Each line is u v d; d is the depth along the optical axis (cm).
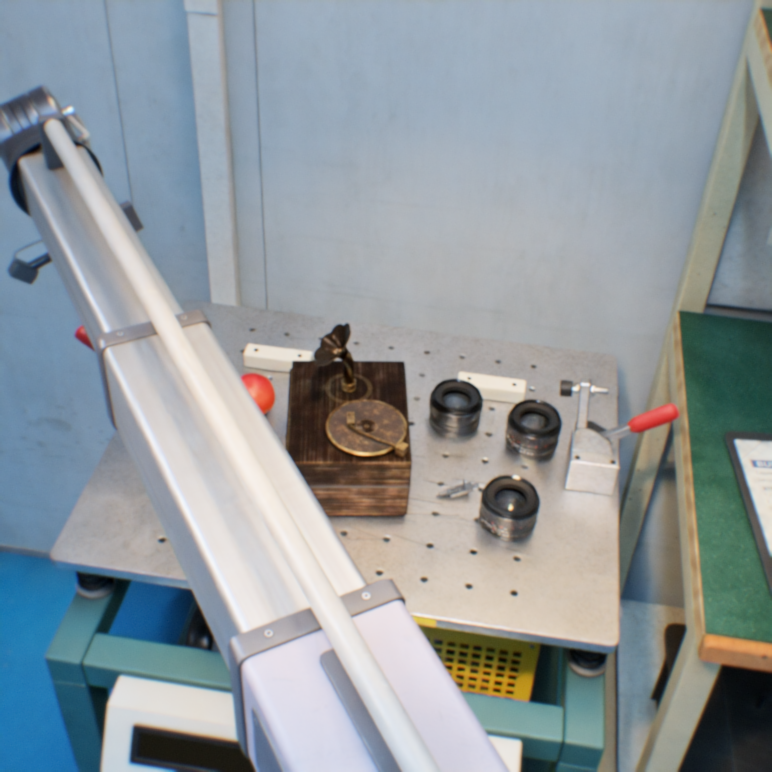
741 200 136.7
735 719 154.8
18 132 96.8
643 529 184.5
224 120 143.2
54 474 199.4
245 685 53.2
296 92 141.8
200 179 152.8
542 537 122.4
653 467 165.4
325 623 51.4
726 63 130.4
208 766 116.6
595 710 118.5
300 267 160.0
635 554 188.9
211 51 136.9
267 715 50.7
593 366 146.8
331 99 141.6
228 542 59.4
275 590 57.0
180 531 63.4
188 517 60.9
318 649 53.3
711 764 149.1
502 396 139.6
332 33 135.7
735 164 131.1
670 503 179.6
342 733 49.8
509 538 120.0
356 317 164.5
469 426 132.4
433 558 119.3
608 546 121.8
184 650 122.1
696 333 141.9
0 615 204.9
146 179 154.2
